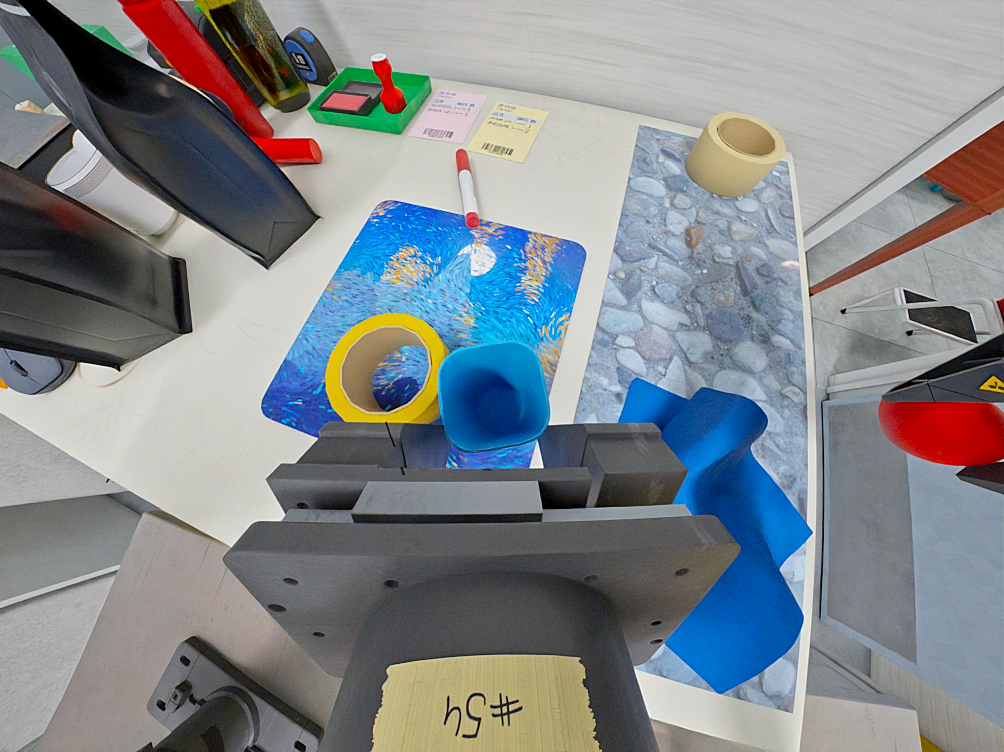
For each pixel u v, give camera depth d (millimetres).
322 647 60
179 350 268
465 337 264
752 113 334
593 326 269
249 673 234
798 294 278
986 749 522
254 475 229
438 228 306
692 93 338
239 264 301
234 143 216
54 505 791
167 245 314
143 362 265
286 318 278
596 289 283
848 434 889
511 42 346
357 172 344
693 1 261
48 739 213
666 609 57
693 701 176
